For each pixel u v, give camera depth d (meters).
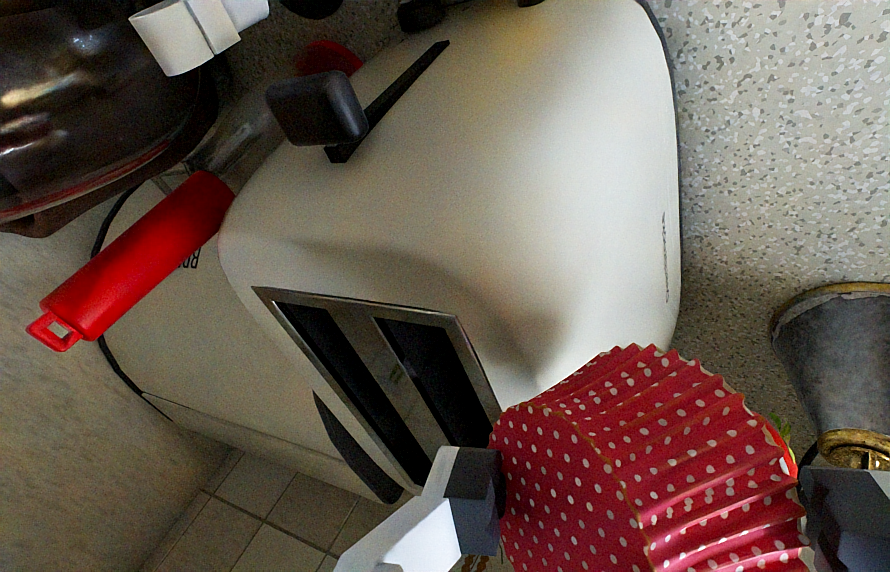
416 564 0.105
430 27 0.254
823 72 0.234
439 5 0.252
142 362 0.519
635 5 0.230
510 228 0.153
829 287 0.307
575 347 0.180
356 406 0.270
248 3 0.186
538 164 0.165
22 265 0.520
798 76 0.239
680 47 0.252
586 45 0.200
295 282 0.196
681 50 0.253
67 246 0.548
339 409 0.286
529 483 0.119
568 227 0.169
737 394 0.109
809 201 0.278
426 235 0.150
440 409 0.236
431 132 0.173
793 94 0.245
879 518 0.090
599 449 0.099
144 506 0.634
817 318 0.308
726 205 0.302
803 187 0.274
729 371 0.401
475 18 0.240
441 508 0.107
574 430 0.103
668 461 0.099
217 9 0.179
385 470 0.335
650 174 0.231
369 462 0.401
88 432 0.577
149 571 0.622
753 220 0.301
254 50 0.379
